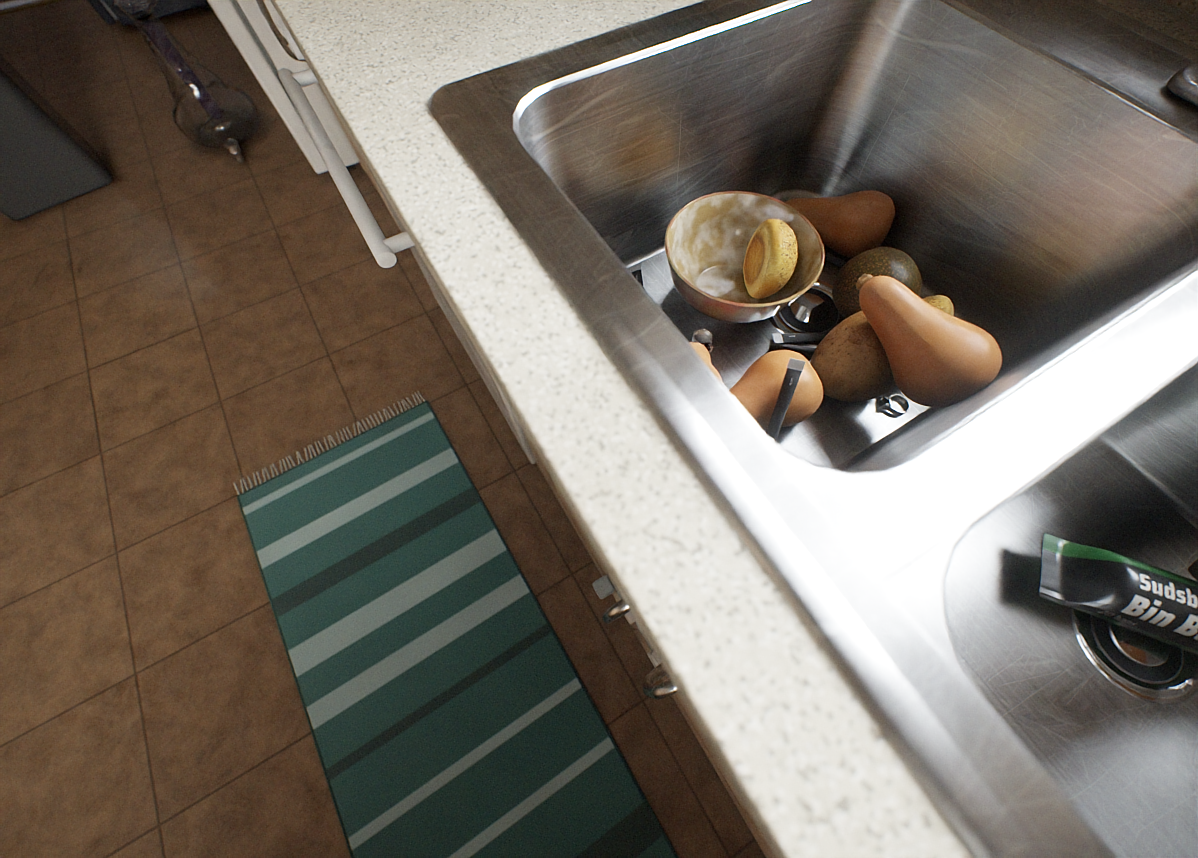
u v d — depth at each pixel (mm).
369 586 1043
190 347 1327
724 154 455
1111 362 221
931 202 445
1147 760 312
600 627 1011
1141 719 323
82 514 1119
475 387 1269
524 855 844
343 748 913
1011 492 194
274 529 1098
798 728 160
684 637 172
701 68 369
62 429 1216
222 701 952
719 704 163
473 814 869
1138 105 310
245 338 1340
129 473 1164
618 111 360
